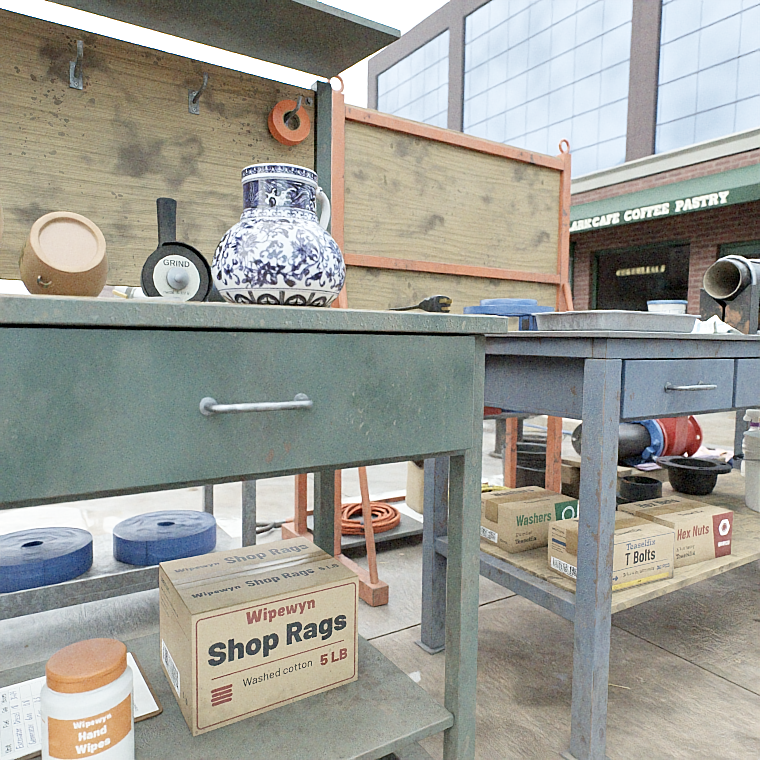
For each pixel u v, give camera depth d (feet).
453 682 3.215
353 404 2.613
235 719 3.127
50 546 5.618
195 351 2.227
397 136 7.030
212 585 3.307
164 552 5.847
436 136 7.255
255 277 2.608
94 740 2.429
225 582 3.350
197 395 2.242
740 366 4.410
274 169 2.703
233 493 10.294
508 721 4.221
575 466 9.358
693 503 4.889
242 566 3.584
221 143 4.122
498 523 4.802
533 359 4.262
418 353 2.785
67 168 3.630
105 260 2.990
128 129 3.799
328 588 3.379
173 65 3.919
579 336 3.633
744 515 5.796
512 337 4.214
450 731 3.249
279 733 3.045
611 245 29.580
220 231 4.159
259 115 4.254
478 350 3.088
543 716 4.282
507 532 4.703
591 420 3.651
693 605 6.128
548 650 5.198
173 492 10.309
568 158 8.532
